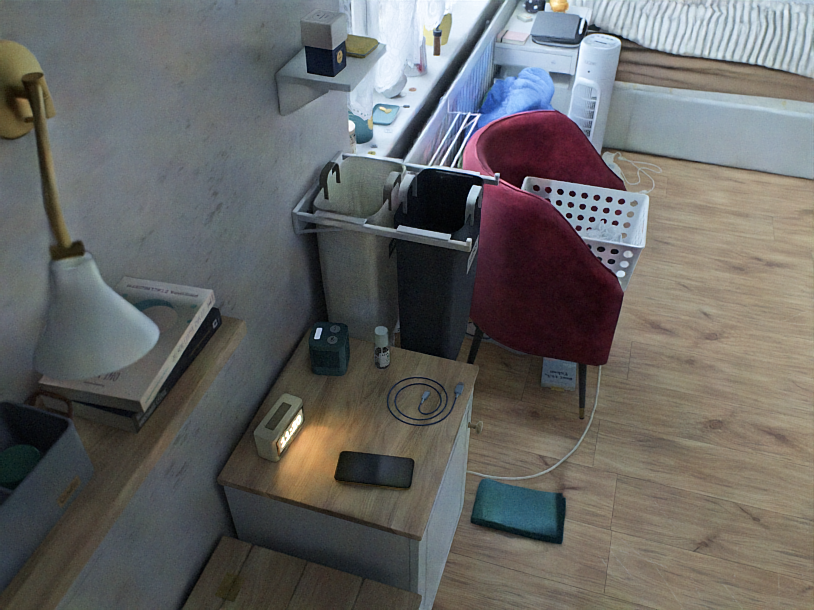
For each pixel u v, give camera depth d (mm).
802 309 2712
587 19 3069
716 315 2687
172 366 882
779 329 2630
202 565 1461
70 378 585
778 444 2241
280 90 1358
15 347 851
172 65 1034
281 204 1481
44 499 725
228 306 1348
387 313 1788
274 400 1557
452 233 1470
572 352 2082
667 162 3513
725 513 2058
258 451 1434
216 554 1450
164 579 1318
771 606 1852
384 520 1339
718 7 3334
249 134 1293
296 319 1685
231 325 983
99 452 824
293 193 1527
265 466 1429
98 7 869
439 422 1512
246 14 1200
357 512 1351
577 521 2041
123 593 1191
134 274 1048
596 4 3242
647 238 3047
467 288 1724
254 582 1406
